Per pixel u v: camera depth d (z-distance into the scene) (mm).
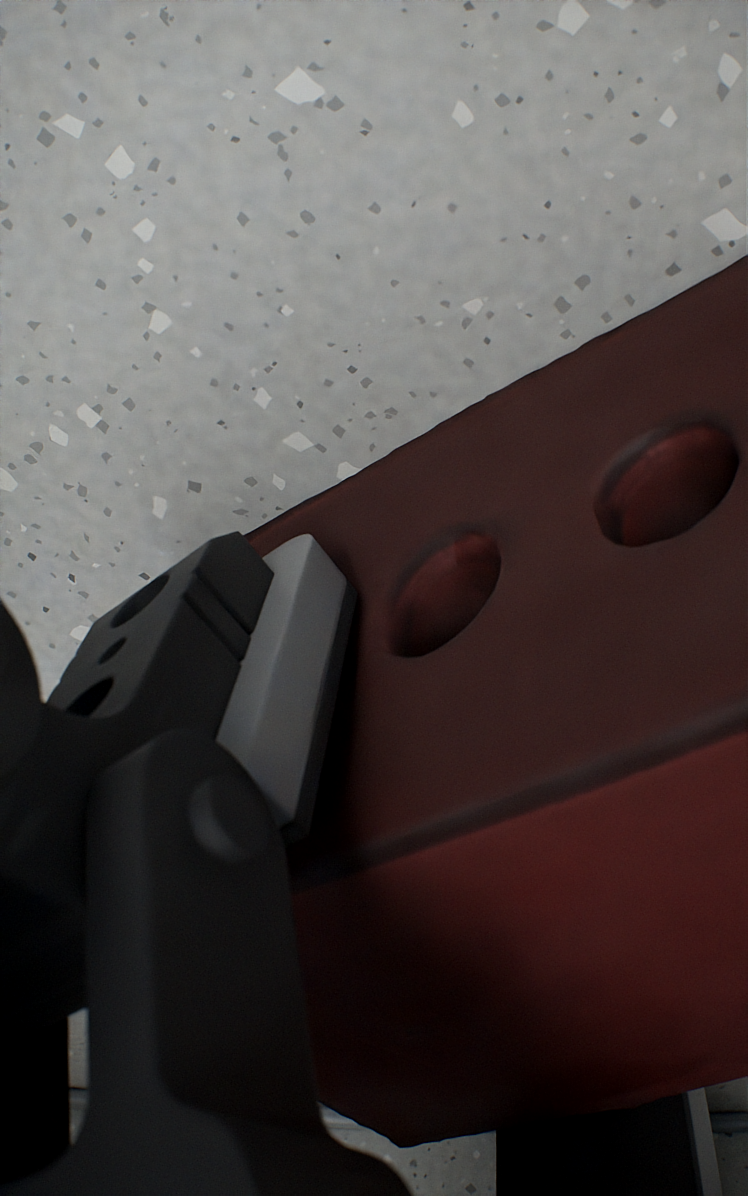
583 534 88
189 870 57
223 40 91
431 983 91
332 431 117
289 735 76
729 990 89
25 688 53
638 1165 99
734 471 90
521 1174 107
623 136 94
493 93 92
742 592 73
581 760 72
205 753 64
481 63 91
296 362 112
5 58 93
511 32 89
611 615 79
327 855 81
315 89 93
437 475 108
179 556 130
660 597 77
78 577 134
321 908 85
